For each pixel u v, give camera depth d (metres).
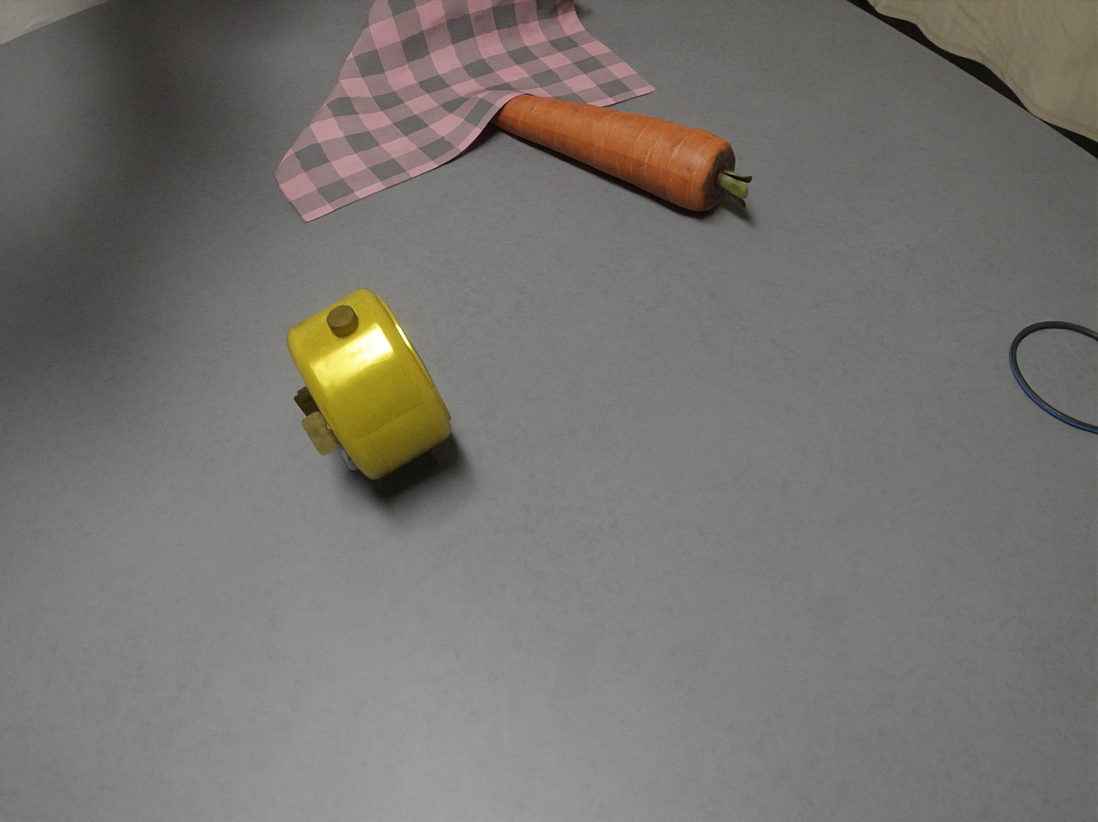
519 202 0.713
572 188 0.723
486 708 0.462
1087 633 0.472
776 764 0.438
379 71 0.820
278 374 0.609
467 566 0.515
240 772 0.441
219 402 0.595
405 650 0.484
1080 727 0.438
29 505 0.546
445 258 0.675
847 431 0.566
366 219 0.707
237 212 0.720
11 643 0.485
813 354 0.607
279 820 0.426
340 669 0.477
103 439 0.578
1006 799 0.418
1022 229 0.685
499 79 0.825
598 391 0.592
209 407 0.593
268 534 0.531
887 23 0.968
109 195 0.745
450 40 0.832
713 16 0.899
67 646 0.485
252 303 0.653
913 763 0.434
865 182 0.722
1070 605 0.483
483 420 0.580
